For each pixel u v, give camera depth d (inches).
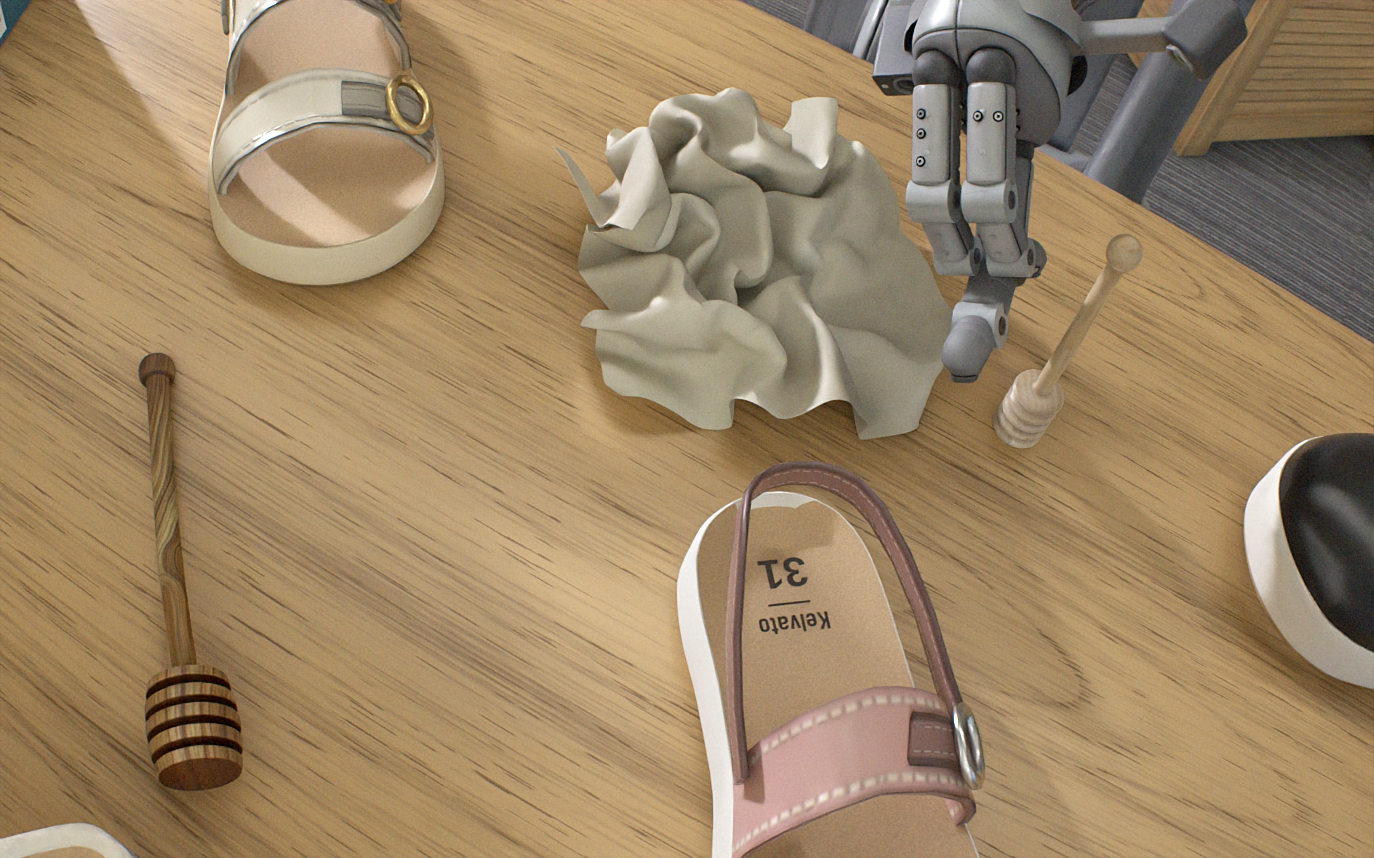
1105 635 17.70
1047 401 18.45
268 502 16.87
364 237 18.37
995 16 15.71
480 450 17.80
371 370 18.21
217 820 14.52
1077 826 16.10
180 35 21.31
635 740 15.93
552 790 15.42
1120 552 18.49
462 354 18.59
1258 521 17.97
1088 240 21.83
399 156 19.56
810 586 16.53
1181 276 21.77
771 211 20.23
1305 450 17.95
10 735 14.55
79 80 20.43
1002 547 18.23
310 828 14.68
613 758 15.76
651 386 18.27
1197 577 18.46
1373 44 67.13
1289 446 20.12
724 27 23.30
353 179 19.11
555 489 17.65
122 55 20.87
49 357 17.49
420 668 15.99
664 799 15.57
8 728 14.60
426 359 18.45
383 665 15.93
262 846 14.46
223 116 19.32
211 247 18.95
